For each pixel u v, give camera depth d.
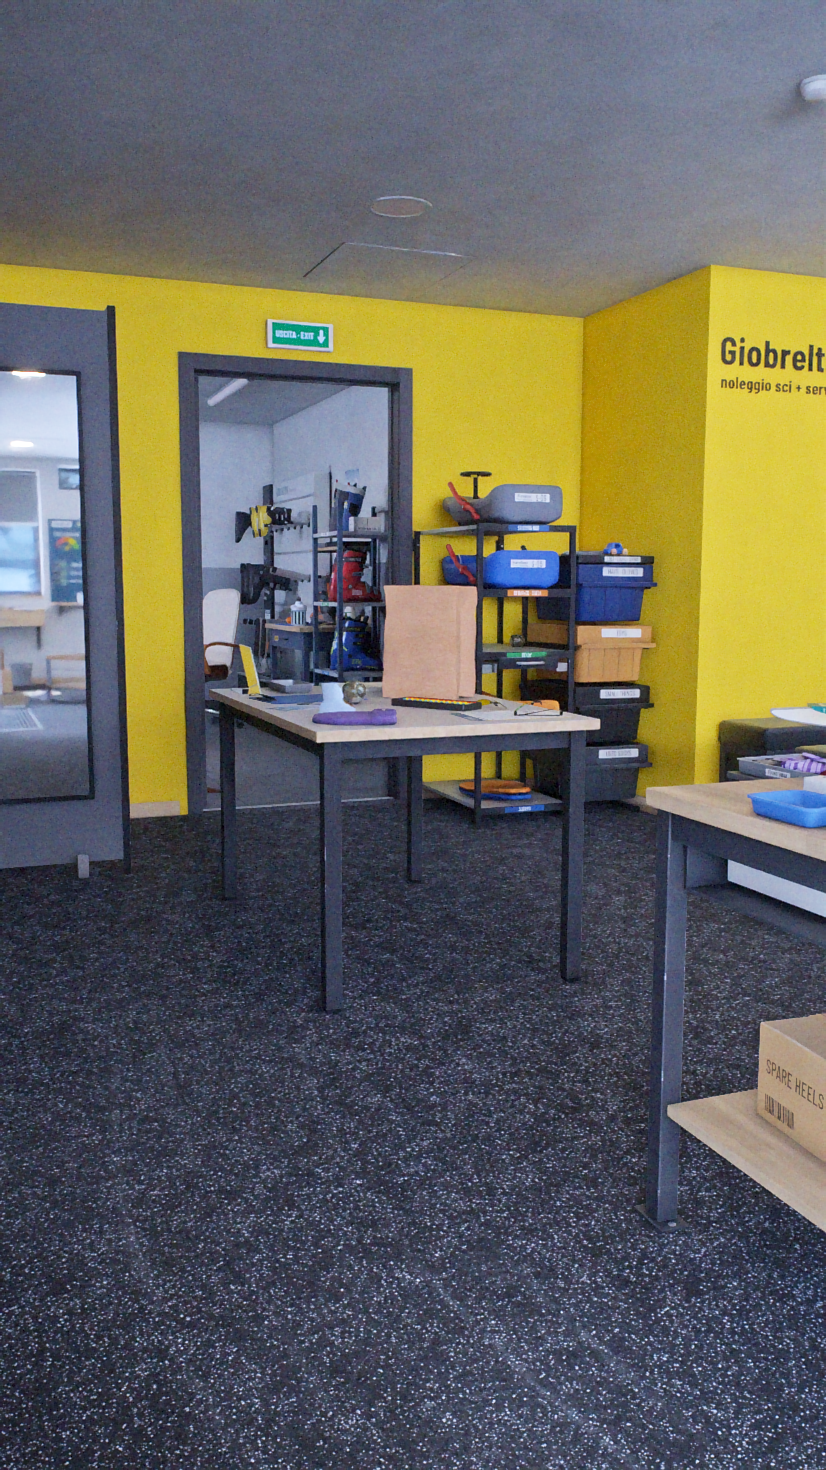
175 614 5.639
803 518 5.514
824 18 2.932
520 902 4.177
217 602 9.354
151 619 5.601
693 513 5.384
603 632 5.573
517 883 4.443
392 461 6.012
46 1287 1.884
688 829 1.935
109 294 5.363
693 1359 1.711
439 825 5.514
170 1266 1.942
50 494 4.300
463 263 5.157
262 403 9.160
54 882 4.446
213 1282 1.898
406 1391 1.642
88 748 4.455
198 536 5.791
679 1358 1.713
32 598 4.320
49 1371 1.682
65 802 4.464
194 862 4.771
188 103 3.456
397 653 3.792
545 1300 1.851
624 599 5.622
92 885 4.403
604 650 5.610
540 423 6.200
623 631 5.611
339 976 3.082
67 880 4.477
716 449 5.302
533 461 6.211
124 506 5.496
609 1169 2.267
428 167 3.982
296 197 4.292
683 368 5.407
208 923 3.911
